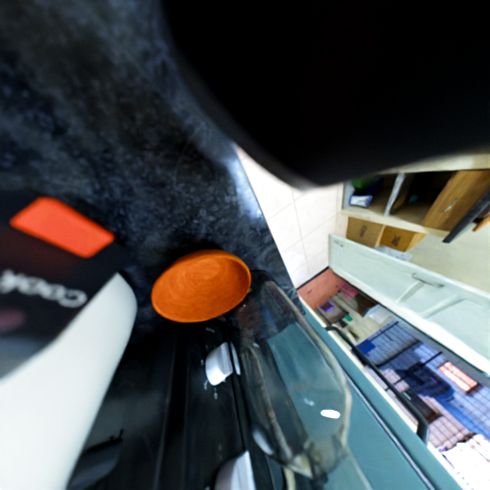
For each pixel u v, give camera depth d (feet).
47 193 0.296
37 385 0.181
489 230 3.262
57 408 0.195
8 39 0.195
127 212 0.373
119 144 0.296
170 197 0.392
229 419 0.496
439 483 0.787
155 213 0.401
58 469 0.193
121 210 0.365
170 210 0.412
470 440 3.845
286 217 4.095
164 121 0.303
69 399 0.212
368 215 4.099
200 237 0.503
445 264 4.464
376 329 8.483
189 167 0.369
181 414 0.395
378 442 0.963
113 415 0.505
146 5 0.220
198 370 0.512
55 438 0.189
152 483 0.322
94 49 0.225
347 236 6.066
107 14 0.213
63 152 0.273
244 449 0.478
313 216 4.544
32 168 0.269
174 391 0.453
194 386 0.459
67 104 0.244
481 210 2.209
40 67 0.216
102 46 0.226
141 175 0.340
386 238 4.671
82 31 0.213
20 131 0.241
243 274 0.536
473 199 2.242
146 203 0.378
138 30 0.230
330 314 10.296
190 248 0.513
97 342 0.275
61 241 0.219
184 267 0.497
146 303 0.582
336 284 9.603
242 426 0.527
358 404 1.114
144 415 0.446
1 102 0.220
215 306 0.578
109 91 0.254
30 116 0.237
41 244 0.206
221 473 0.354
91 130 0.271
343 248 5.238
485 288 3.968
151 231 0.425
